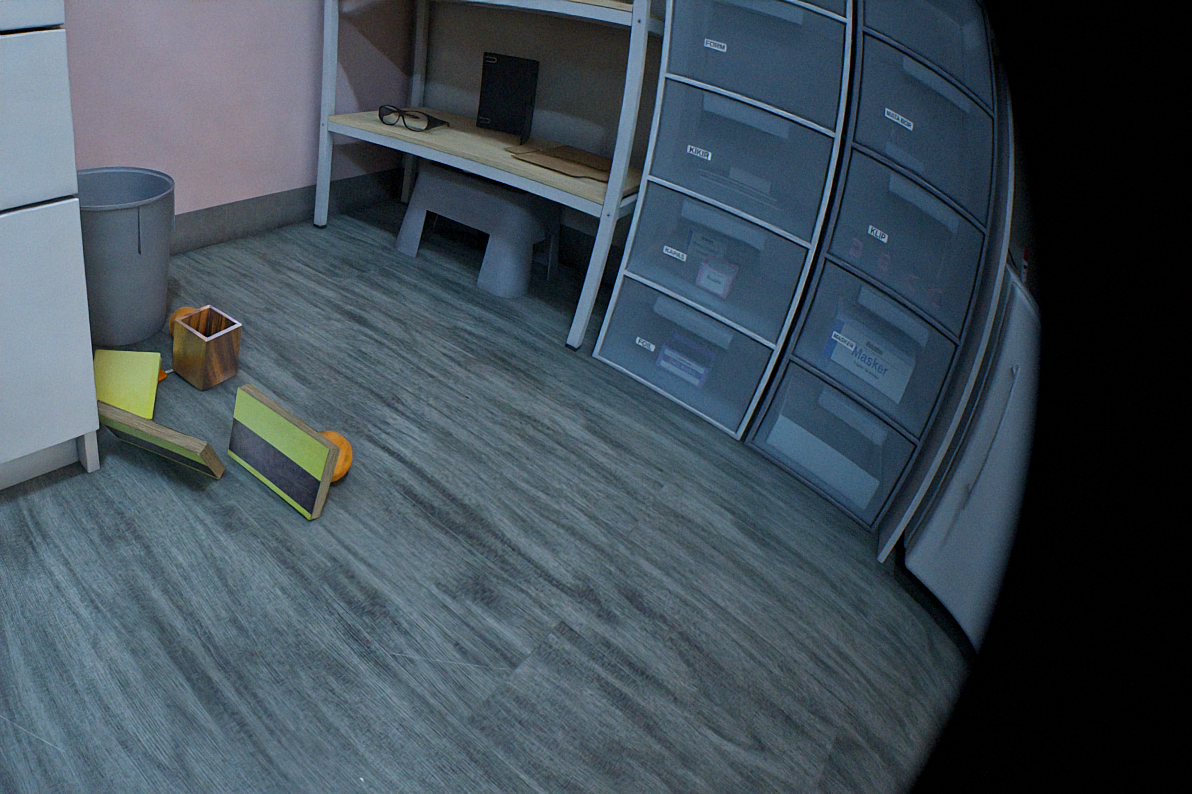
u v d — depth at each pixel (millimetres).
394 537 678
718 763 315
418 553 652
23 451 721
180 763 465
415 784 415
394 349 1040
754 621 437
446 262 1352
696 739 352
